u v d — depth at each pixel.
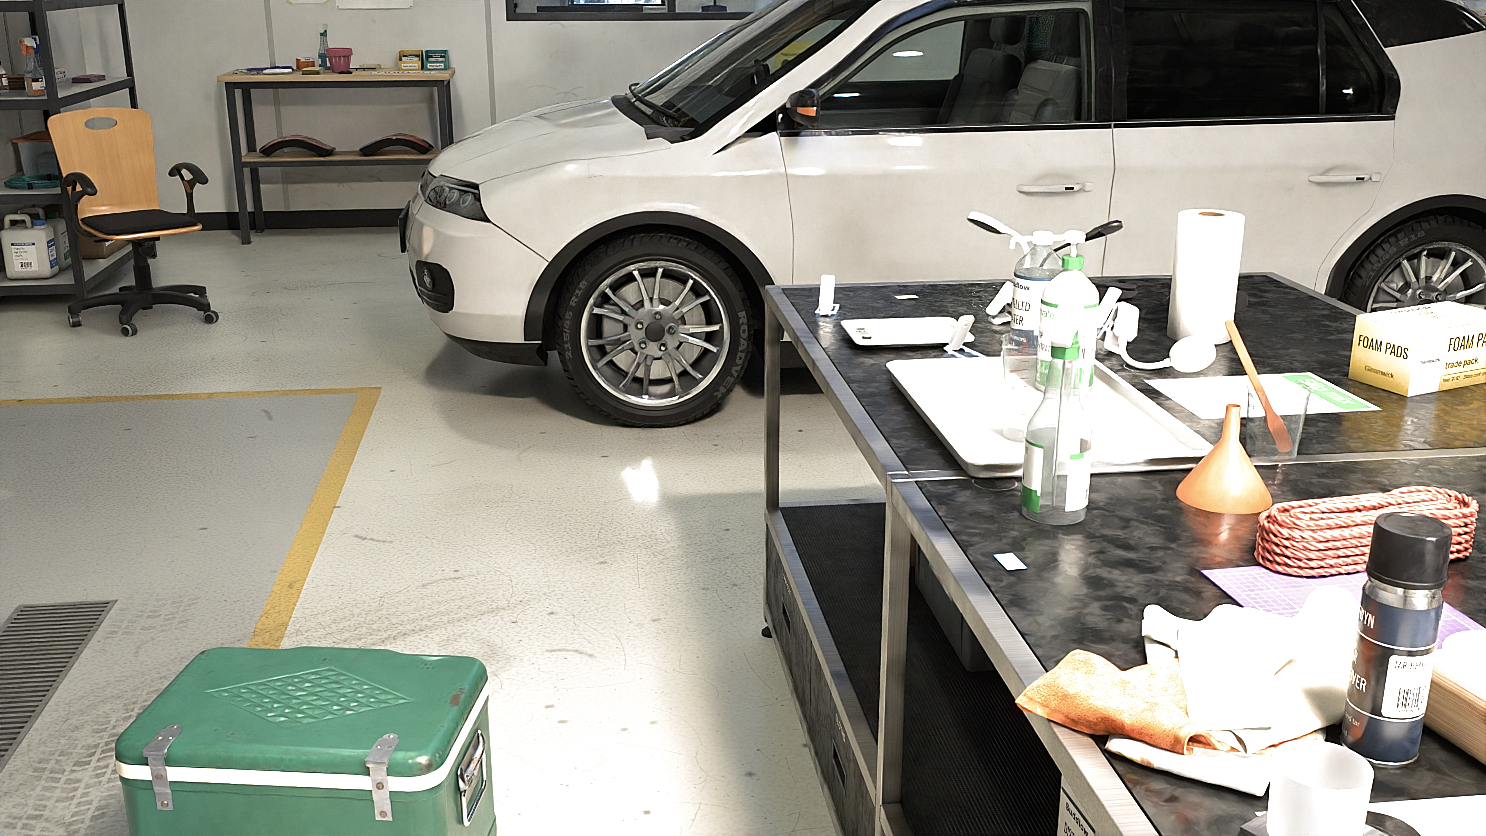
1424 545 1.173
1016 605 1.546
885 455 2.013
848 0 5.922
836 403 2.292
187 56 7.908
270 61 7.969
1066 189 4.607
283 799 2.062
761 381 5.278
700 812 2.612
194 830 2.091
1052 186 4.602
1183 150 4.669
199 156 8.078
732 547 3.788
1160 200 4.706
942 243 4.667
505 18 8.059
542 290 4.550
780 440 4.631
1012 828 2.012
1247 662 1.316
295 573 3.626
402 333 5.950
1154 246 4.768
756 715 2.947
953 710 2.328
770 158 4.509
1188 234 2.550
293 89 8.032
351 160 7.743
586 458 4.462
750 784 2.700
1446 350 2.293
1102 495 1.863
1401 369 2.287
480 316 4.584
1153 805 1.181
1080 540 1.719
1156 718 1.234
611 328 4.667
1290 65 5.117
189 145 8.053
